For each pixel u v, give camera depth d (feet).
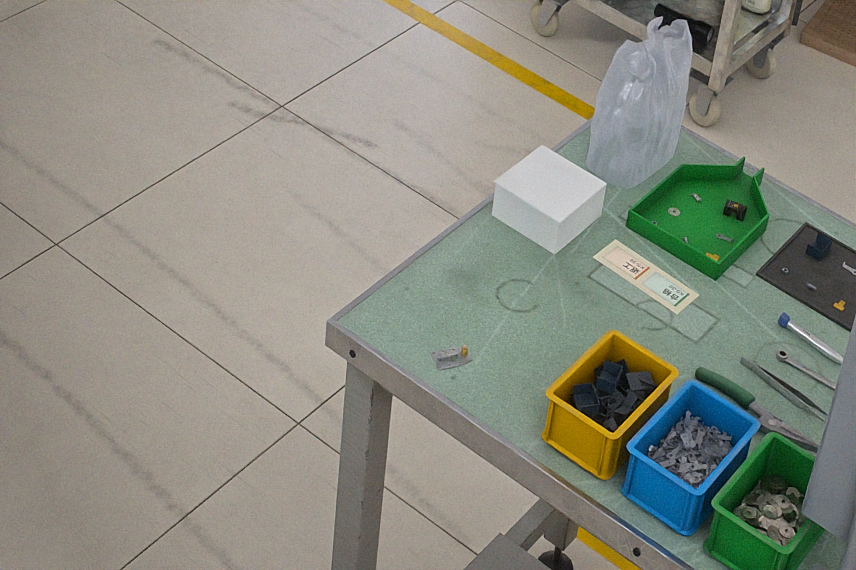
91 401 8.786
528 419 5.578
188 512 8.333
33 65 10.974
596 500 5.350
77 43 11.252
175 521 8.272
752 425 5.444
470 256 6.176
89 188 10.114
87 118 10.640
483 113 11.452
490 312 5.957
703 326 6.102
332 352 9.393
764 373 5.919
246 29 11.737
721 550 5.205
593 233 6.411
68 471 8.394
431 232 10.367
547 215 6.215
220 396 8.980
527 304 6.025
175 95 10.994
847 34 12.941
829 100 12.360
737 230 6.572
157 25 11.584
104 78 11.001
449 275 6.073
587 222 6.416
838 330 6.220
